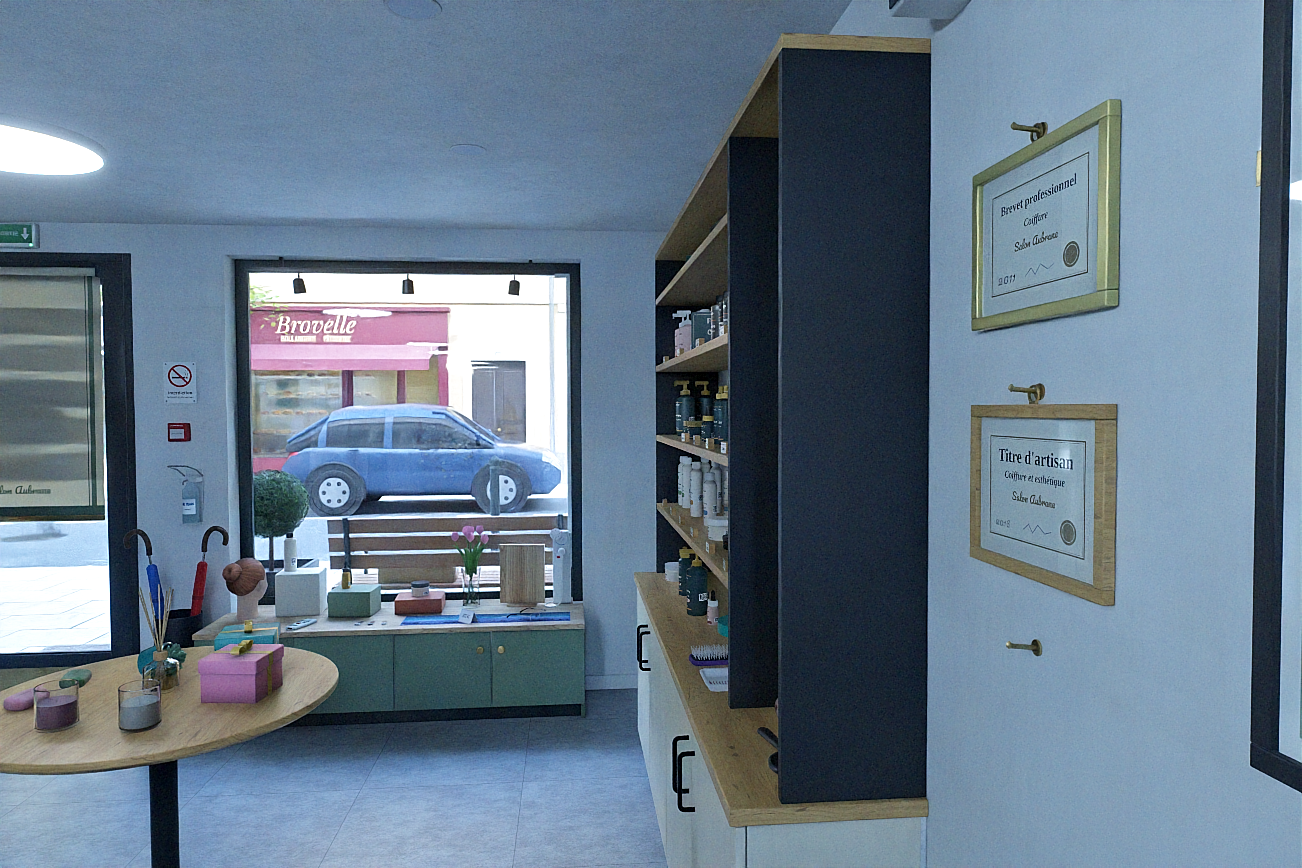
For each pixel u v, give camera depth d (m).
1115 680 0.935
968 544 1.277
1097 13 0.958
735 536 1.841
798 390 1.387
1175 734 0.843
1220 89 0.779
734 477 1.836
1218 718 0.787
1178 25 0.832
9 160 2.767
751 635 1.851
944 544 1.359
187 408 3.921
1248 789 0.753
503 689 3.702
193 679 2.072
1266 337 0.708
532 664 3.710
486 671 3.692
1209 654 0.798
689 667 2.149
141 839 2.714
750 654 1.852
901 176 1.392
